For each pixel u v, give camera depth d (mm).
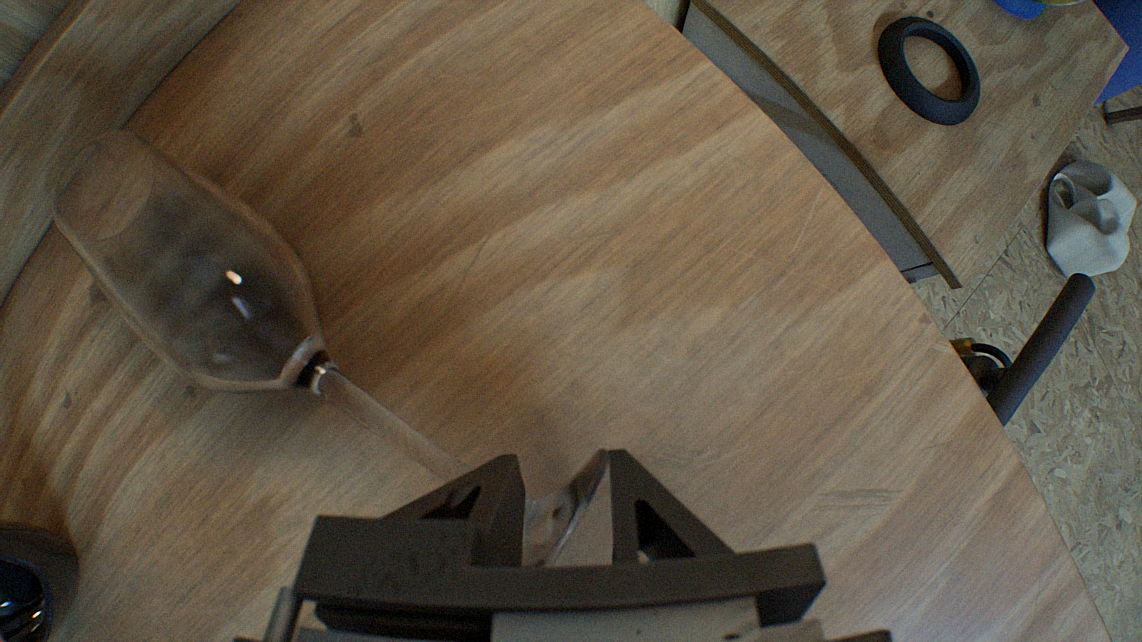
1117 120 925
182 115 189
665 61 180
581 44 181
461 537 82
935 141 491
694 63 179
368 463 176
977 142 488
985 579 162
